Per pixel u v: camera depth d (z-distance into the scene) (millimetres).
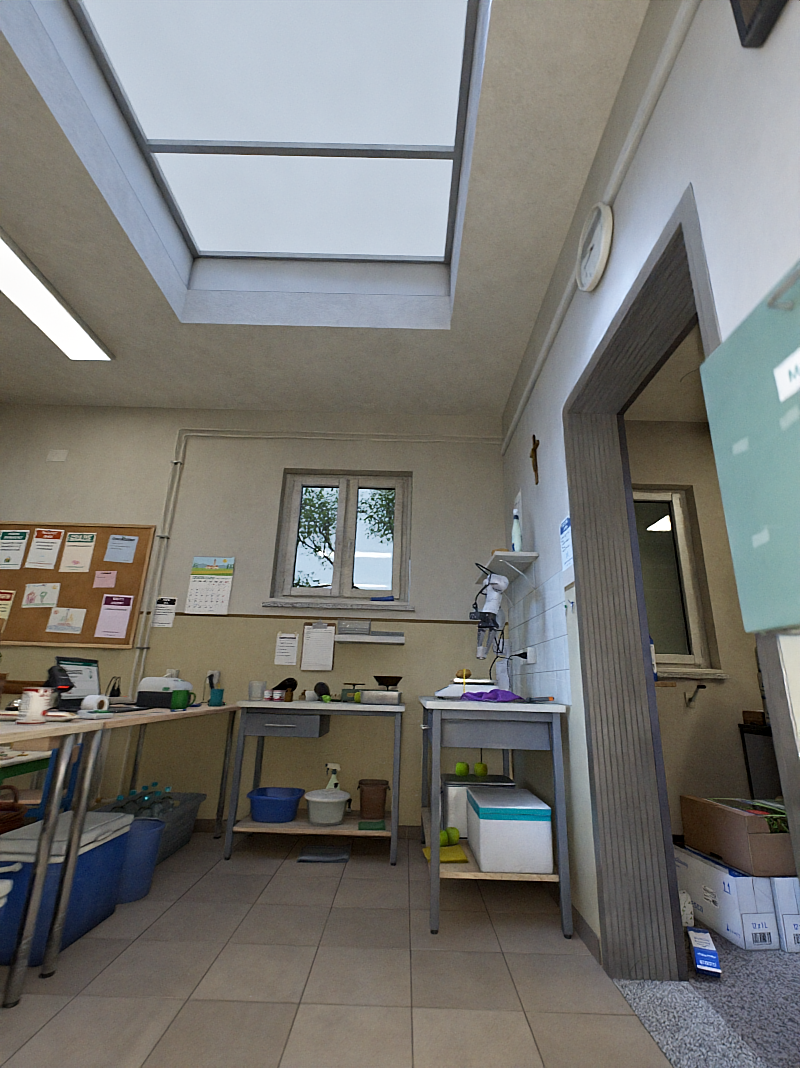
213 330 3050
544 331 2688
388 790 3117
